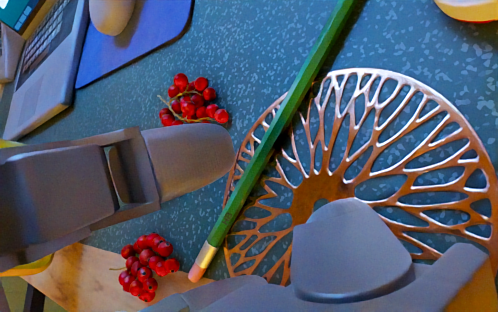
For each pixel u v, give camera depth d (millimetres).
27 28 646
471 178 105
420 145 117
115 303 239
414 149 119
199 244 189
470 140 107
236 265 165
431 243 109
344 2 145
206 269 180
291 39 174
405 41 130
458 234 103
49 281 339
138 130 102
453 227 105
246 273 159
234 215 168
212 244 171
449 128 112
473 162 105
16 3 590
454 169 109
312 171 146
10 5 599
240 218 170
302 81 153
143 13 310
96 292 263
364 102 137
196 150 108
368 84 137
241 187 164
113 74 338
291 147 158
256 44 193
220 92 206
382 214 122
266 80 180
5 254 72
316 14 166
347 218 57
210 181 114
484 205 101
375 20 142
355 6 150
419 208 113
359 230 50
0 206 75
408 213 116
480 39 112
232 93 198
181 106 205
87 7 438
